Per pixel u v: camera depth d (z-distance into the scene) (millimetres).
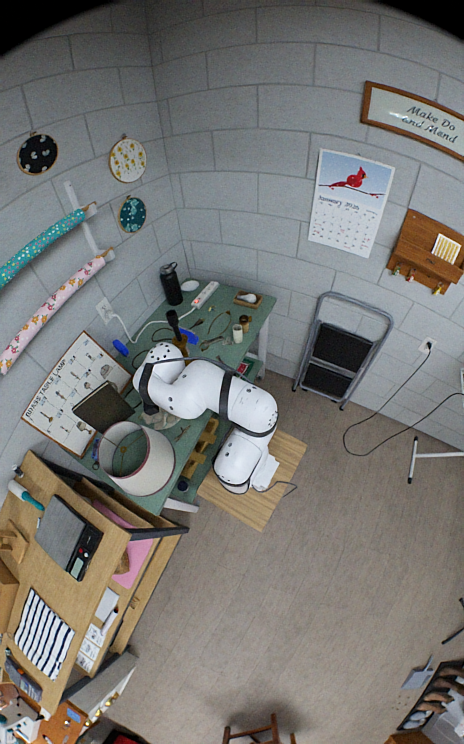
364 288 994
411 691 698
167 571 1307
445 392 1228
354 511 1447
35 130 202
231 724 726
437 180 418
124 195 678
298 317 1354
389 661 900
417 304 905
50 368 761
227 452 474
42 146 263
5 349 495
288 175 676
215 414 1524
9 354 499
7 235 373
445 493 1433
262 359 1681
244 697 864
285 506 1489
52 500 626
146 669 950
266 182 733
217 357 1062
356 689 820
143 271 1029
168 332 1155
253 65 255
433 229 581
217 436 1460
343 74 214
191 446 896
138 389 446
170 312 745
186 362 956
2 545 513
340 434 1692
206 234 1081
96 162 473
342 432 1699
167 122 535
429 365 1148
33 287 556
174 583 1271
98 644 682
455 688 497
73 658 402
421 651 883
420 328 1000
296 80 290
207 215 973
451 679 623
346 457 1615
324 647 1034
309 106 380
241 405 423
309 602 1197
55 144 293
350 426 1711
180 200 927
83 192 519
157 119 511
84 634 464
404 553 1279
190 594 1240
